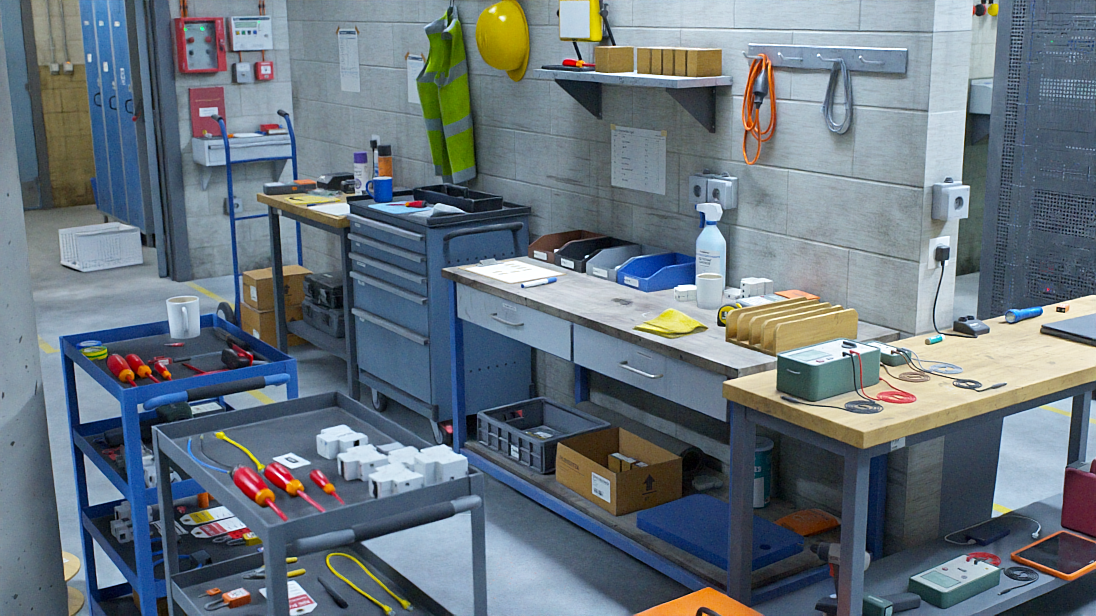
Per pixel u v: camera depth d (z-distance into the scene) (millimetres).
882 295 3492
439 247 4679
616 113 4374
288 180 8163
